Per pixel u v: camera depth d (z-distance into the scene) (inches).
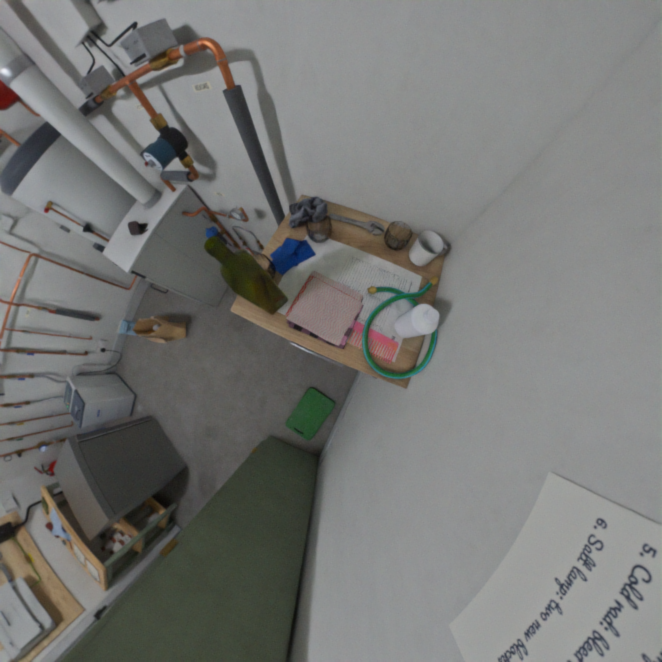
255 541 15.68
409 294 19.46
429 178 14.45
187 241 35.09
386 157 14.28
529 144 6.85
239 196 29.03
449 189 14.46
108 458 23.81
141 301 57.01
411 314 14.92
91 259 32.41
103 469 20.84
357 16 3.90
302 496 29.26
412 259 21.28
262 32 5.14
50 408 22.98
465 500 5.62
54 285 22.89
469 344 11.62
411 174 14.97
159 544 26.83
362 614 4.30
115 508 16.98
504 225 10.74
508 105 5.56
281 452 42.55
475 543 3.74
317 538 17.15
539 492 3.08
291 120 12.96
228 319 55.92
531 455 4.15
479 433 7.30
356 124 11.93
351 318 19.70
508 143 7.75
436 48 4.53
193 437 47.20
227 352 53.72
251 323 55.75
